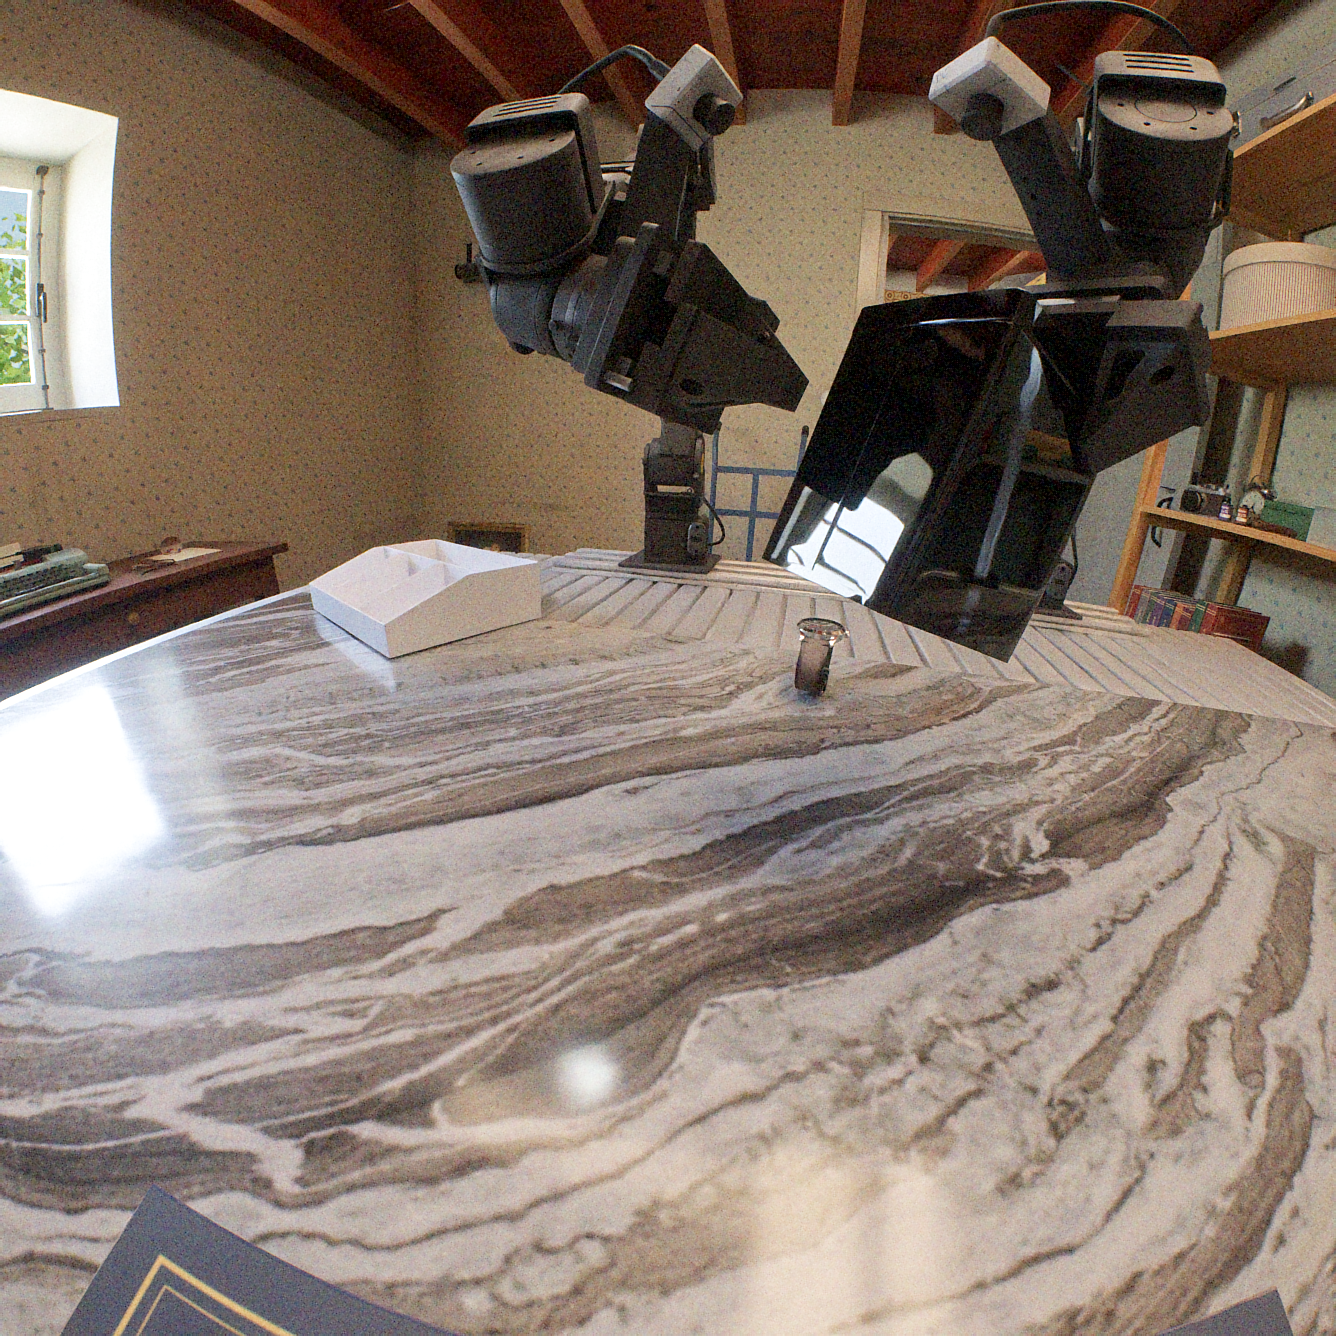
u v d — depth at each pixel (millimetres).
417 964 184
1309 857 220
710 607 662
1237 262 706
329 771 296
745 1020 171
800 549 200
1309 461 856
